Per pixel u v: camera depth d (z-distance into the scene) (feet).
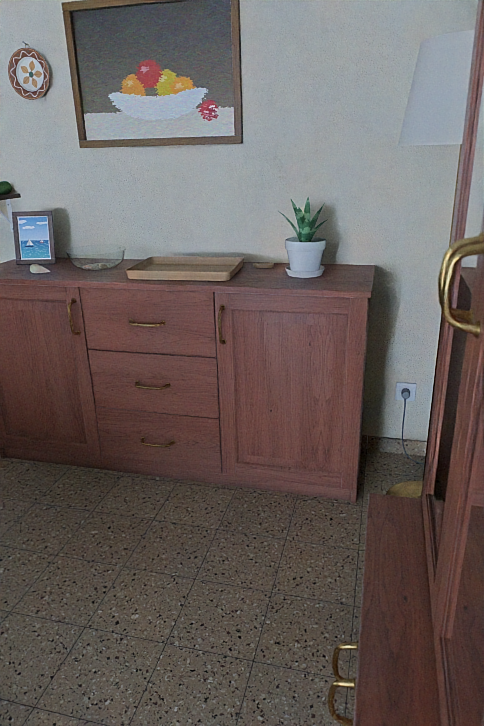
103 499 7.066
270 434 6.732
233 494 7.099
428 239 6.823
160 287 6.337
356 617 5.195
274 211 7.167
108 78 7.062
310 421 6.531
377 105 6.429
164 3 6.580
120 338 6.763
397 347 7.415
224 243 7.489
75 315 6.804
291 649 4.880
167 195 7.444
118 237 7.844
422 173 6.571
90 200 7.746
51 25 7.016
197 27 6.587
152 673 4.690
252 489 7.192
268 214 7.200
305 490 7.019
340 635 5.008
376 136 6.550
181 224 7.543
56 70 7.207
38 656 4.877
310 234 6.391
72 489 7.294
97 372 7.030
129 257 7.914
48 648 4.954
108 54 6.954
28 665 4.794
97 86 7.134
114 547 6.201
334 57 6.361
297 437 6.653
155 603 5.417
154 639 5.017
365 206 6.866
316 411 6.464
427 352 7.338
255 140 6.907
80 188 7.718
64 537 6.384
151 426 7.126
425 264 6.939
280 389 6.476
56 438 7.628
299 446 6.692
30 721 4.319
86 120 7.334
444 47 4.717
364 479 7.345
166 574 5.785
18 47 7.221
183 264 7.300
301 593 5.491
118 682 4.618
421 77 4.956
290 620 5.181
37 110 7.465
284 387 6.454
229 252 7.517
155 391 6.916
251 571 5.795
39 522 6.656
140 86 7.000
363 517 6.593
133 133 7.242
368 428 7.954
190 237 7.578
